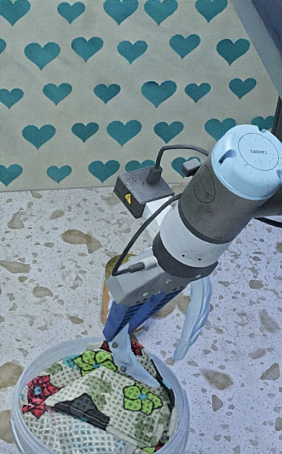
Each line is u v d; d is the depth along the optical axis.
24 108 1.749
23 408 1.250
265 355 1.627
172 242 1.024
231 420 1.528
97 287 1.699
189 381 1.574
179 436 1.259
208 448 1.488
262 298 1.717
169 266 1.051
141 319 1.177
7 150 1.793
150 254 1.063
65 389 1.309
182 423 1.272
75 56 1.707
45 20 1.656
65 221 1.807
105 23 1.680
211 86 1.793
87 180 1.865
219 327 1.661
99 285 1.703
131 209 1.086
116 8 1.667
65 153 1.820
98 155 1.836
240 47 1.756
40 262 1.728
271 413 1.545
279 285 1.743
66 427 1.284
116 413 1.301
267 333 1.661
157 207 1.079
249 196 0.943
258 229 1.840
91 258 1.747
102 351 1.340
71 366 1.347
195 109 1.816
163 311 1.674
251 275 1.754
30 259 1.731
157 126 1.823
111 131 1.811
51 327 1.626
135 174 1.097
